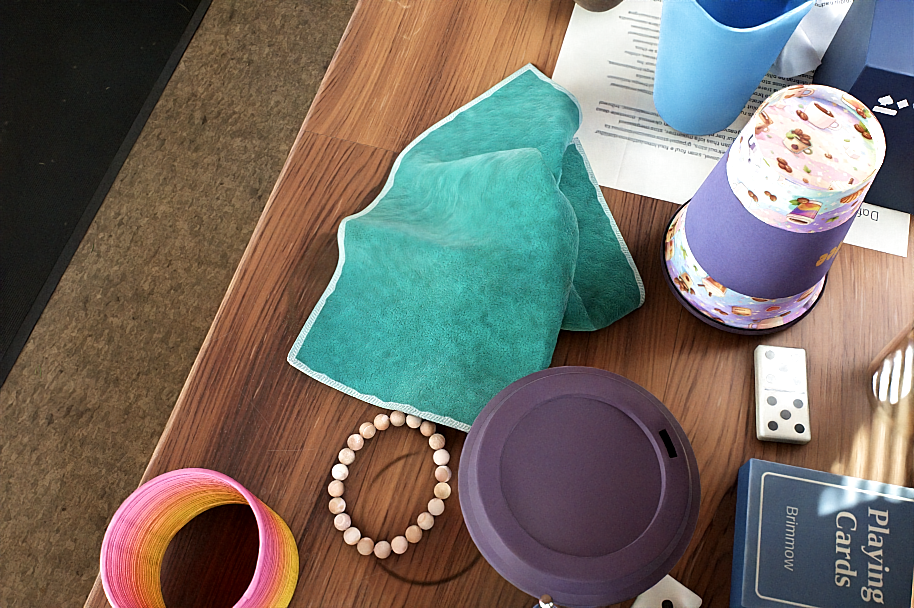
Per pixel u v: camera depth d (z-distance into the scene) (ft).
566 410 0.971
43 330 4.687
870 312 1.419
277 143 5.174
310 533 1.288
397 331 1.409
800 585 1.179
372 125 1.602
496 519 0.912
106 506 4.271
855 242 1.473
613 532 0.915
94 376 4.566
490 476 0.932
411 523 1.291
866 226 1.486
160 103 5.322
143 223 4.959
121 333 4.668
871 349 1.391
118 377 4.560
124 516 1.108
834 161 1.119
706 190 1.266
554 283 1.339
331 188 1.546
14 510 4.274
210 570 1.269
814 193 1.078
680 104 1.489
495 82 1.638
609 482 0.937
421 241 1.371
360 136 1.593
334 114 1.615
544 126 1.533
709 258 1.288
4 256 4.868
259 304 1.451
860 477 1.304
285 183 1.553
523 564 0.897
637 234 1.491
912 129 1.308
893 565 1.187
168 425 1.367
